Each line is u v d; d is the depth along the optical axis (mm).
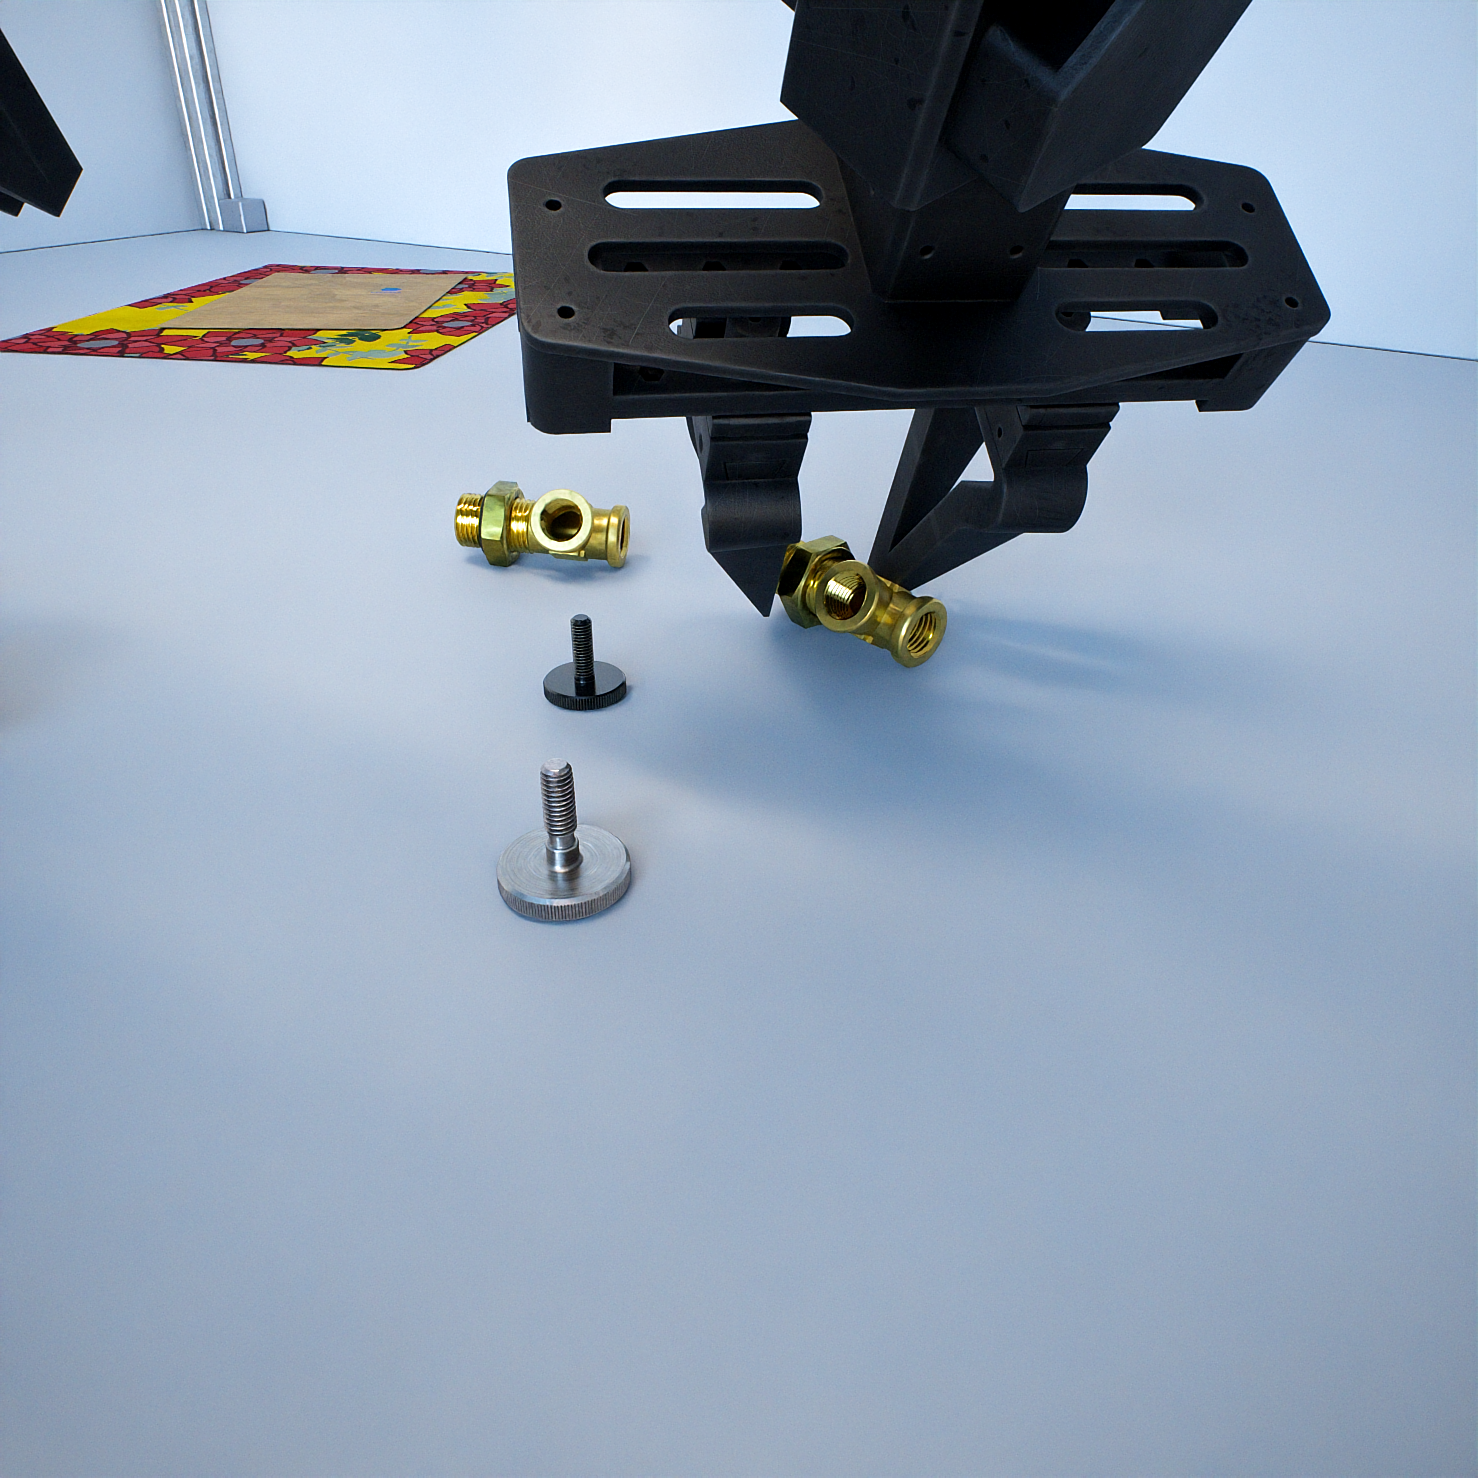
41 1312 129
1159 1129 155
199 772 229
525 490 388
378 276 778
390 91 885
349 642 283
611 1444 118
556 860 194
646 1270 135
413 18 845
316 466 408
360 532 350
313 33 897
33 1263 134
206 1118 154
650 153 198
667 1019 172
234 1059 163
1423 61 562
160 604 301
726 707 257
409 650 279
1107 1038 169
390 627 291
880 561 291
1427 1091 161
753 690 264
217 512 364
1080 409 216
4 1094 156
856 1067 164
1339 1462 117
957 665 277
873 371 184
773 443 209
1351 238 611
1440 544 357
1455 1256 138
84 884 197
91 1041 165
